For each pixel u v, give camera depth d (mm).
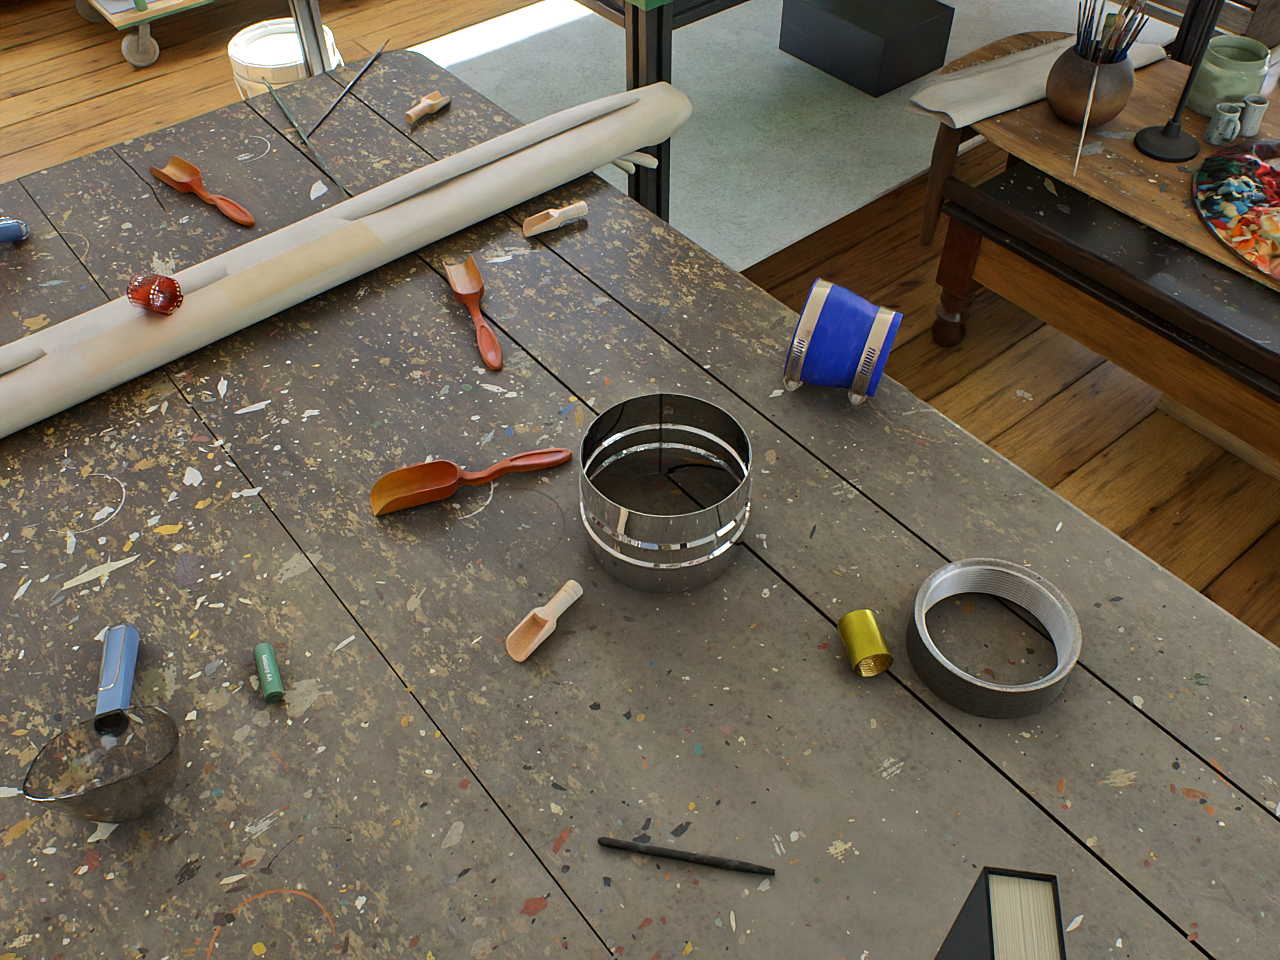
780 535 968
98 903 752
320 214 1252
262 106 1488
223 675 875
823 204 2237
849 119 2463
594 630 901
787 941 730
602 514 884
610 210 1311
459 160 1313
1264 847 770
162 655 889
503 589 930
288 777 815
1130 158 1765
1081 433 2120
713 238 2161
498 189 1282
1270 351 1713
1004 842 775
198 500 1003
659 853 766
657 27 1567
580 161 1332
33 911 749
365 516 988
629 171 1512
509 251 1258
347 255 1195
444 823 789
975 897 571
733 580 934
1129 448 2091
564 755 824
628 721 843
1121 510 1986
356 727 843
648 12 1526
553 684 867
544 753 826
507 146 1333
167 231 1292
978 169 2754
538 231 1268
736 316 1174
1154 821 784
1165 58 1991
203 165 1389
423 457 1037
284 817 793
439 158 1394
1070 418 2148
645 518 856
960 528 971
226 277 1167
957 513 983
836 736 833
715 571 925
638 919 741
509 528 976
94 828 789
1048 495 996
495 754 826
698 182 2296
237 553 960
